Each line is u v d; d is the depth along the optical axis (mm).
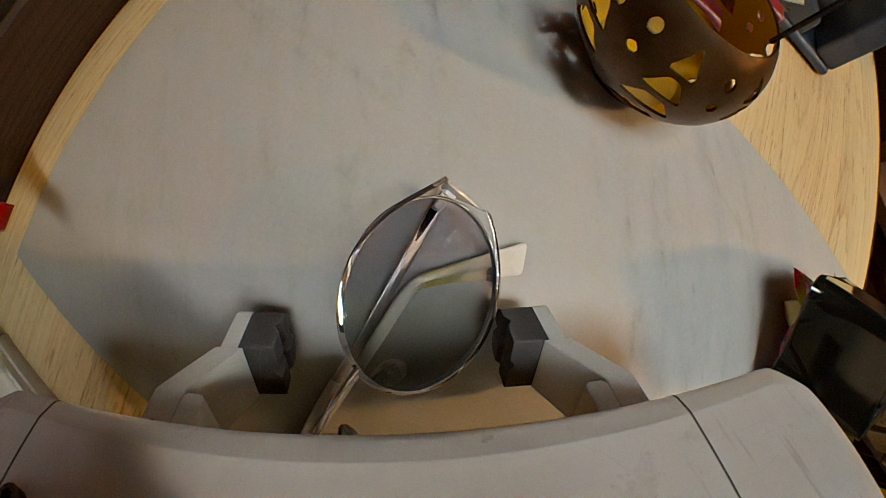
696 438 54
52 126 106
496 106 126
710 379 131
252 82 117
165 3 113
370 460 52
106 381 105
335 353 116
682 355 130
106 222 107
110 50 111
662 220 131
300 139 118
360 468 51
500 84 127
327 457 52
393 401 117
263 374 88
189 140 113
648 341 128
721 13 133
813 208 147
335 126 119
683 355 130
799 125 149
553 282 125
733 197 137
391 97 122
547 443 56
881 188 231
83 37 103
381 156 121
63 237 104
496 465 52
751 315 135
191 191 112
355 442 56
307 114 118
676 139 134
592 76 131
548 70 129
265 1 118
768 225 139
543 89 128
